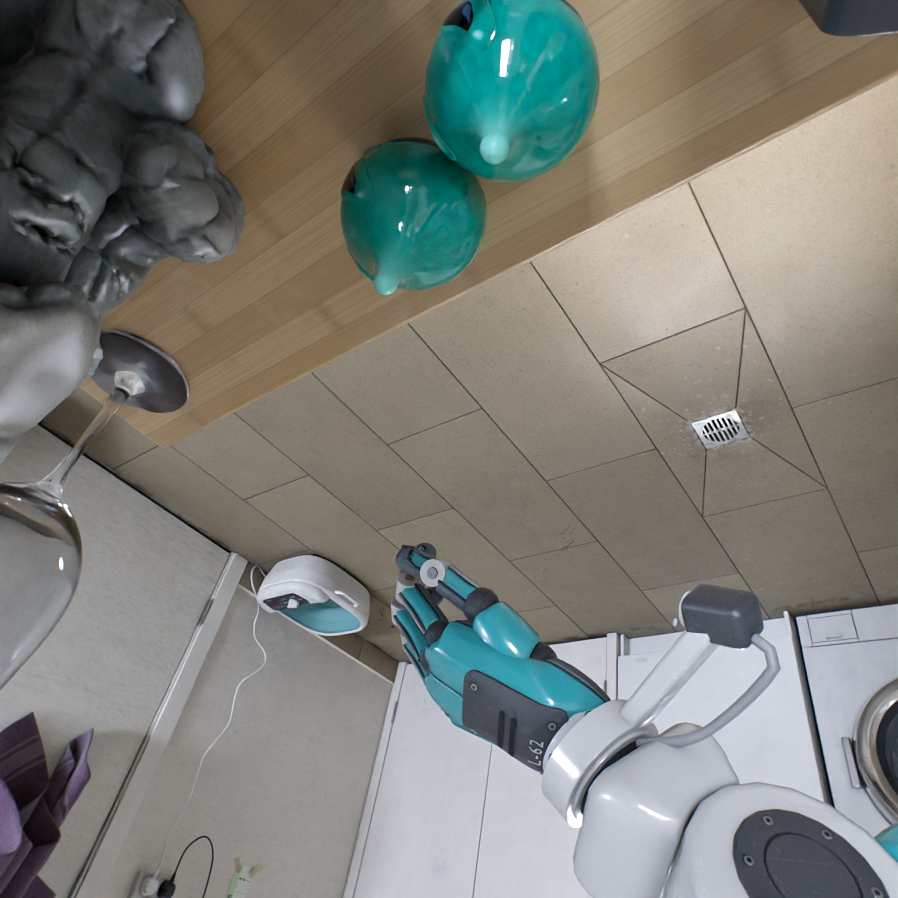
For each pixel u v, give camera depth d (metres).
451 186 0.236
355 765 2.425
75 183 0.219
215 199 0.255
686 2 0.215
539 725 0.216
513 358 1.384
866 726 1.613
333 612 2.397
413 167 0.233
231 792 2.002
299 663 2.358
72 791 1.573
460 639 0.238
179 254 0.261
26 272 0.221
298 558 2.169
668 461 1.541
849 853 0.162
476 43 0.192
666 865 0.177
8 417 0.241
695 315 1.224
